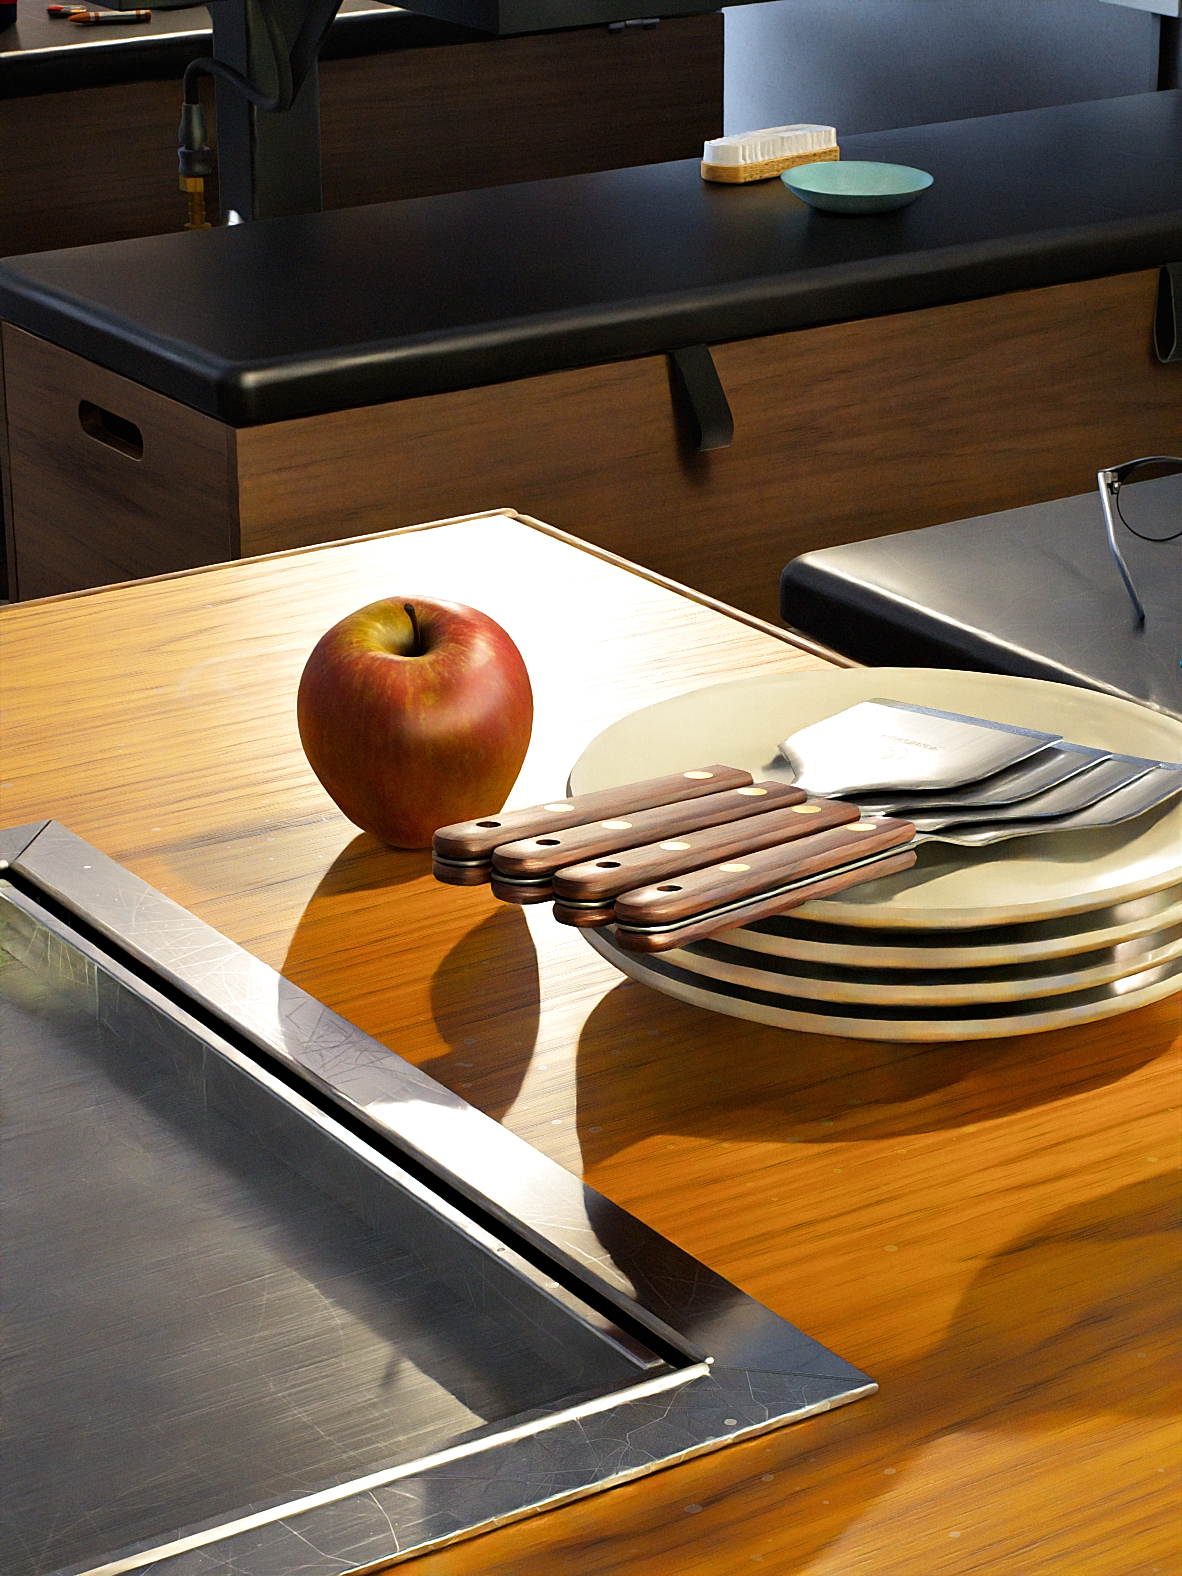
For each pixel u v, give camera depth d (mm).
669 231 2872
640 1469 698
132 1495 722
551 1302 762
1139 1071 861
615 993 902
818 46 4174
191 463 2608
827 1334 749
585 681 1109
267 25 2918
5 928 961
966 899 863
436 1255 799
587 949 927
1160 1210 797
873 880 874
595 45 3975
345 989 906
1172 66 3705
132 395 2663
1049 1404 724
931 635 2024
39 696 1100
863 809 897
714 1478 700
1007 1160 819
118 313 2663
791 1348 738
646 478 2741
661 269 2765
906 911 828
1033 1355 741
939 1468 702
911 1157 821
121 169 3715
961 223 2899
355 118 3842
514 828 830
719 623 1158
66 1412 751
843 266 2784
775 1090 853
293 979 911
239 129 3145
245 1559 670
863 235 2862
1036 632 2000
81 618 1166
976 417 2897
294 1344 775
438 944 930
